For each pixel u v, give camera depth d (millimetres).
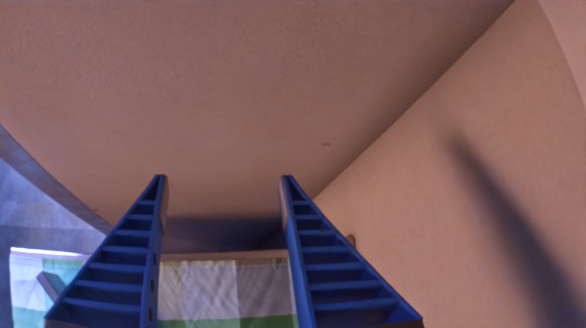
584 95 134
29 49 172
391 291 125
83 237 1242
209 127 310
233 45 209
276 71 240
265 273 473
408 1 181
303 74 246
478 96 220
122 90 238
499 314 193
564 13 138
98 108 255
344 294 128
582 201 138
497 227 204
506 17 184
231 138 337
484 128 216
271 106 286
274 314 458
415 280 298
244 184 480
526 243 178
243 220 712
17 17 144
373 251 381
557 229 154
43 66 192
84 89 228
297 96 275
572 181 145
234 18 186
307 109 296
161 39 194
